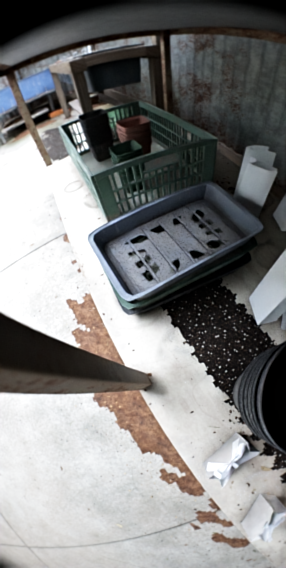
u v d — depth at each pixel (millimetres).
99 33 259
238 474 442
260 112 645
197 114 960
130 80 736
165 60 591
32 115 1477
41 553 386
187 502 561
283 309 504
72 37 205
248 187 544
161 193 749
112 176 540
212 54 532
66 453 621
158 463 620
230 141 922
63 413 676
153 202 529
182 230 557
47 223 984
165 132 779
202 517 533
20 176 1188
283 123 595
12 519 456
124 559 433
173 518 534
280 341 565
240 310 595
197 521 527
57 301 829
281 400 399
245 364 543
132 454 631
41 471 583
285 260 389
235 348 558
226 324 581
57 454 617
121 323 588
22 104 507
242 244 526
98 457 623
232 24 204
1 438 618
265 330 576
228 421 496
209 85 724
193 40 502
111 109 730
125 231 551
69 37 191
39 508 510
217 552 456
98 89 716
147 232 556
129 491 576
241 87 607
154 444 644
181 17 156
